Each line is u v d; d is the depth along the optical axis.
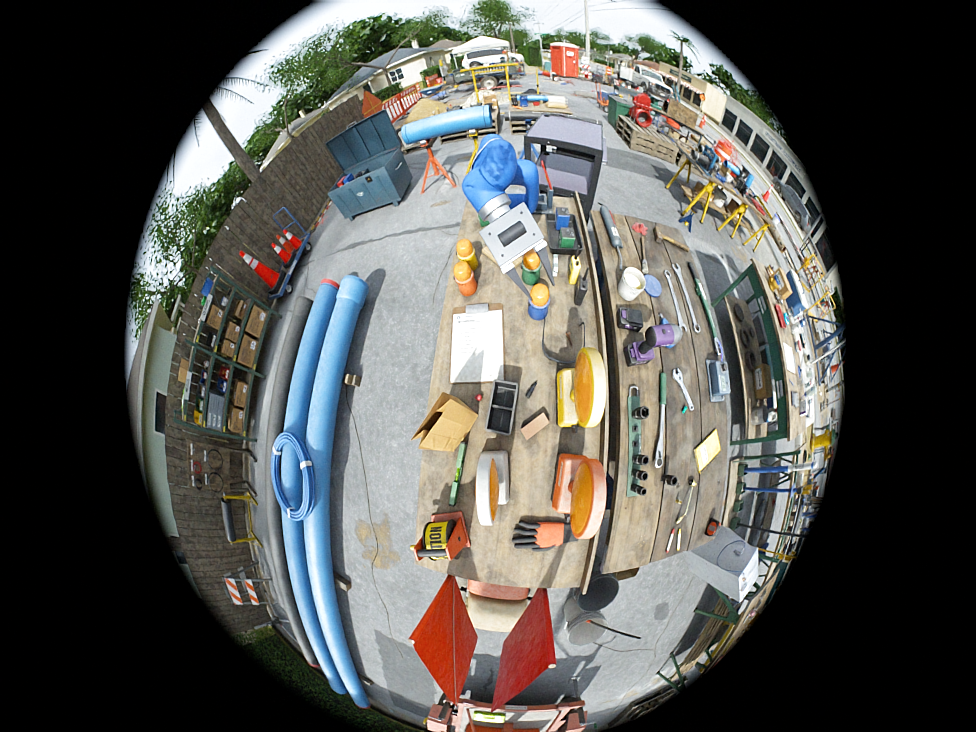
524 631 0.451
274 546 1.122
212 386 1.448
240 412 1.755
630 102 2.233
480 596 0.982
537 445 0.725
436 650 0.317
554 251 0.926
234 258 1.686
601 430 0.685
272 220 2.296
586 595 0.914
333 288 2.015
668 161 2.357
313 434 1.434
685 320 0.800
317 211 3.368
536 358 0.819
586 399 0.455
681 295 0.847
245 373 2.028
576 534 0.385
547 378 0.790
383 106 3.875
